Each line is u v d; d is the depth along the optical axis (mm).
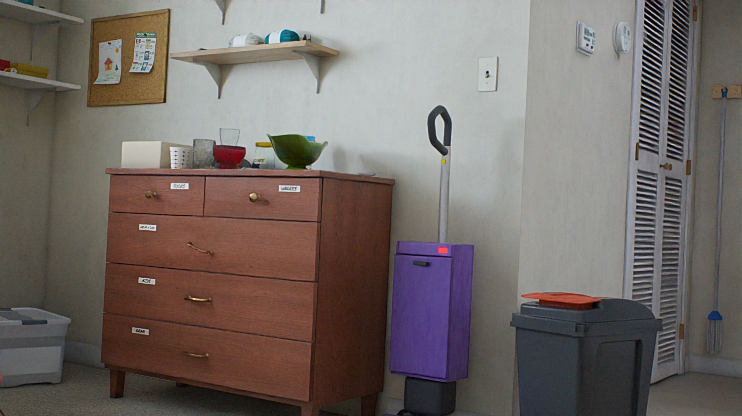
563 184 3120
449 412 2773
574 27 3159
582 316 2475
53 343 3632
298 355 2757
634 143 3730
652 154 3995
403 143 3085
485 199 2902
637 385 2667
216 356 2948
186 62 3691
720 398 3862
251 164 3471
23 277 4057
